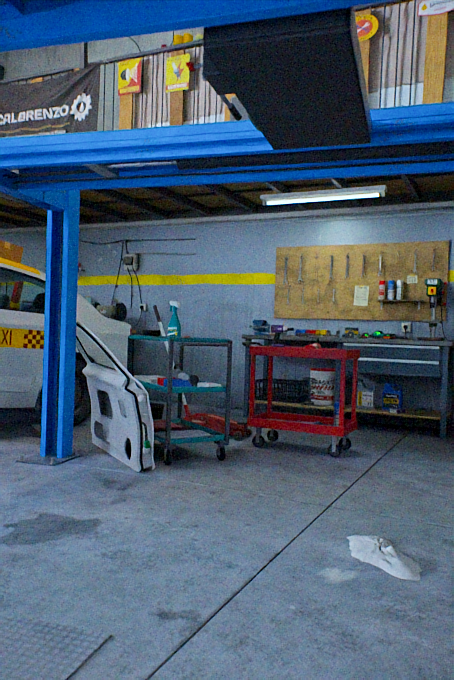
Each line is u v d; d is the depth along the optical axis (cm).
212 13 152.8
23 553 233.1
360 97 189.6
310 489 342.2
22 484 333.4
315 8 143.7
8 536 251.3
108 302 774.0
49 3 167.3
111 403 407.6
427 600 203.9
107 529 263.0
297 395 606.7
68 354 400.3
